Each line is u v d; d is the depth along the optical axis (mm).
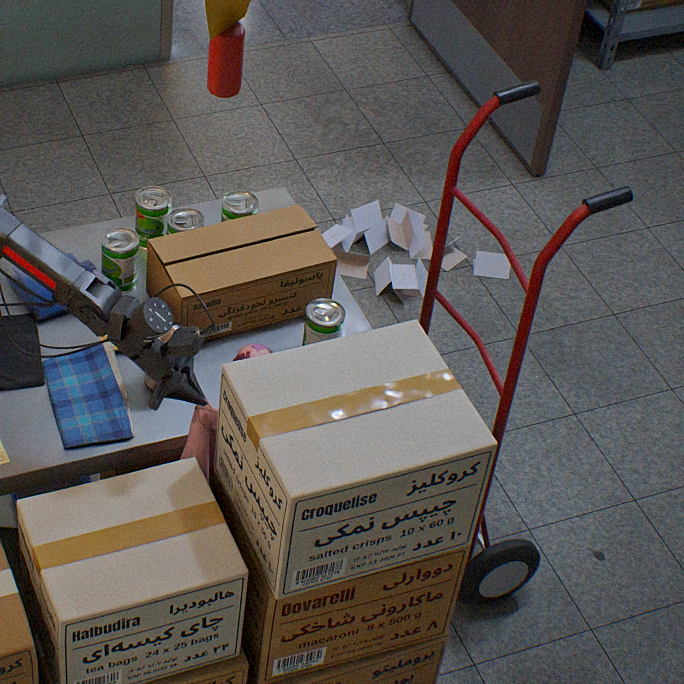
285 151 4667
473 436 2348
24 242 2445
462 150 3013
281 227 2865
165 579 2368
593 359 4034
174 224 2907
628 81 5034
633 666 3313
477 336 3161
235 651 2528
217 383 2743
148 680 2495
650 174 4654
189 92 4882
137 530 2436
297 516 2281
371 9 5303
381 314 4134
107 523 2447
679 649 3350
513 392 3005
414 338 2506
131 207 4436
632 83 5026
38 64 4857
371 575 2482
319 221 4421
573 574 3498
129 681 2476
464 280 4252
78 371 2740
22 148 4628
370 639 2615
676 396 3942
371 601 2532
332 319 2726
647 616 3415
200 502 2485
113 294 2463
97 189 4493
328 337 2729
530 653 3331
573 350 4057
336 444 2327
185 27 5170
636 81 5036
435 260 3211
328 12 5277
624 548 3560
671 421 3874
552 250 2756
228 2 1003
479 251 4258
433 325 4109
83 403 2682
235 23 1022
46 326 2837
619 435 3831
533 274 2796
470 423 2368
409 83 4970
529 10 4436
